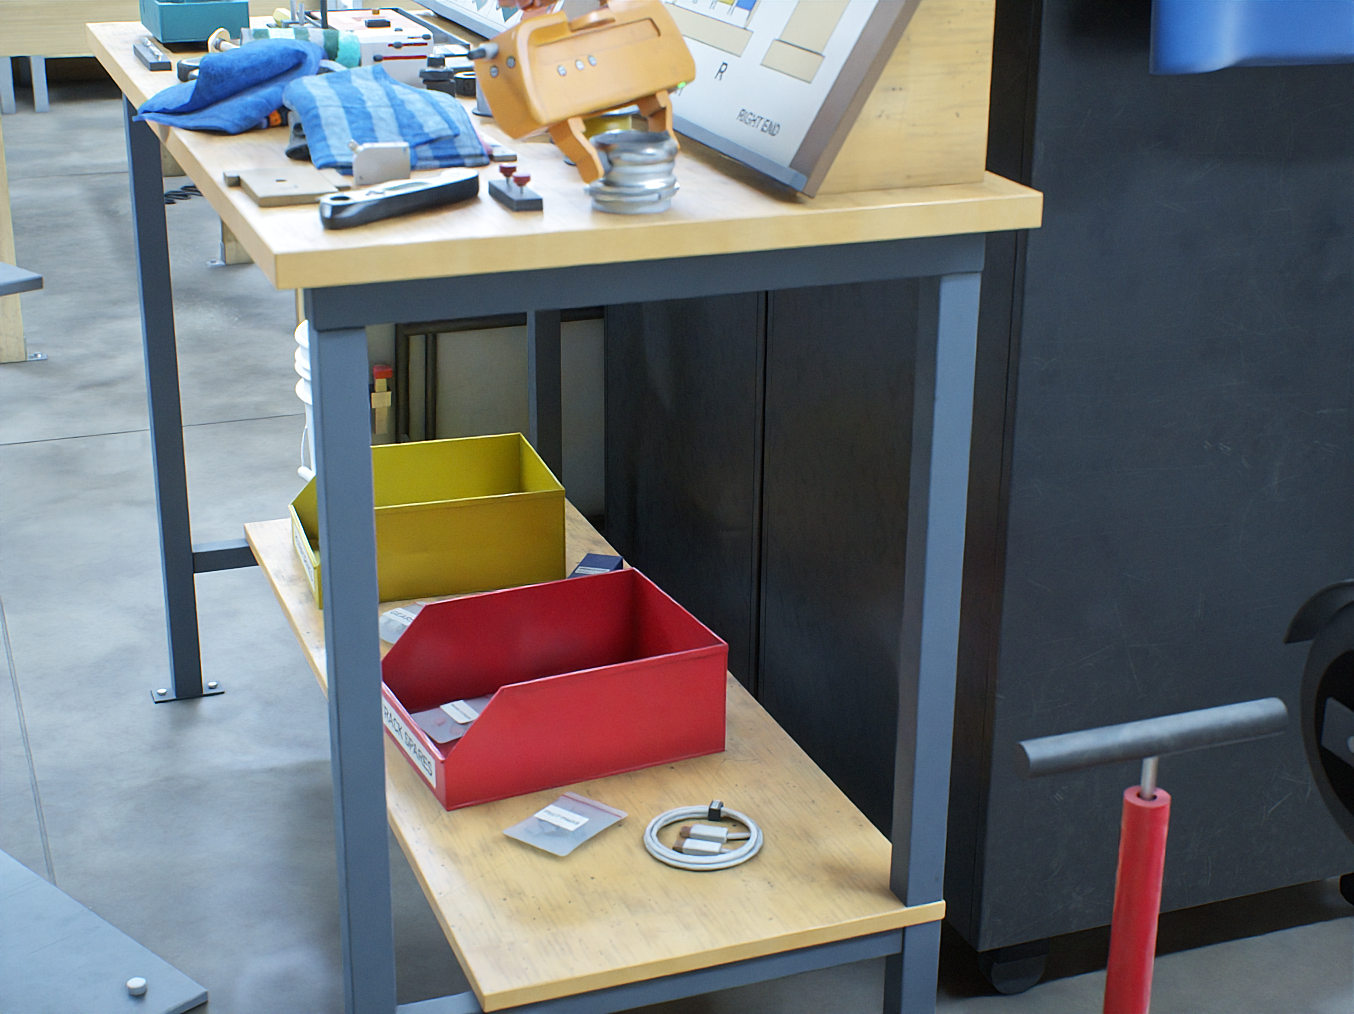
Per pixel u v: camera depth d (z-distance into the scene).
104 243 5.078
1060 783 1.986
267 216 1.517
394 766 2.084
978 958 2.106
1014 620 1.903
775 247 1.547
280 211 1.532
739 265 1.577
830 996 2.099
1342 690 1.598
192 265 4.880
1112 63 1.746
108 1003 2.055
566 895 1.858
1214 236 1.840
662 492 2.729
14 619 2.959
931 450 1.694
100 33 2.387
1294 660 2.039
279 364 4.138
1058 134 1.750
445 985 2.112
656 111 1.586
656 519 2.764
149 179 2.485
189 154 1.753
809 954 1.826
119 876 2.305
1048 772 1.498
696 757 2.108
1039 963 2.102
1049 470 1.861
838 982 2.123
